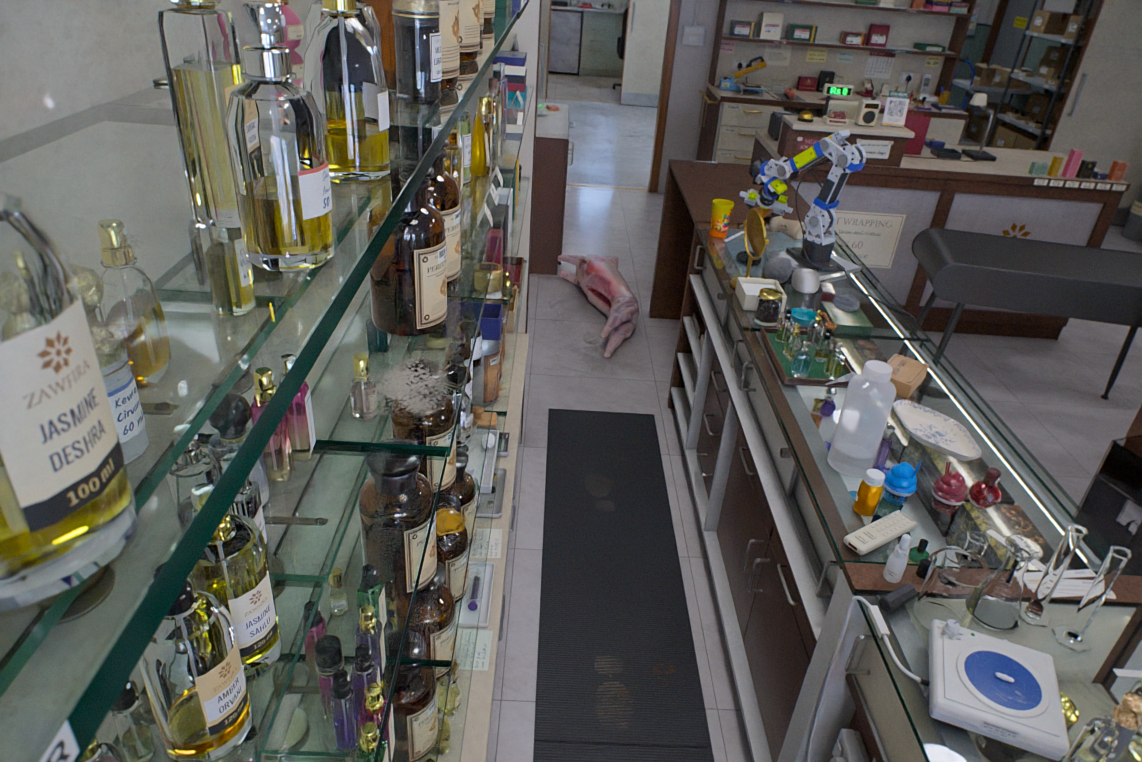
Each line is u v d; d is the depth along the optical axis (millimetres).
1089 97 6020
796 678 1750
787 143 3838
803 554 1747
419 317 905
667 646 2311
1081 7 7549
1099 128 6139
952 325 3395
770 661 1944
